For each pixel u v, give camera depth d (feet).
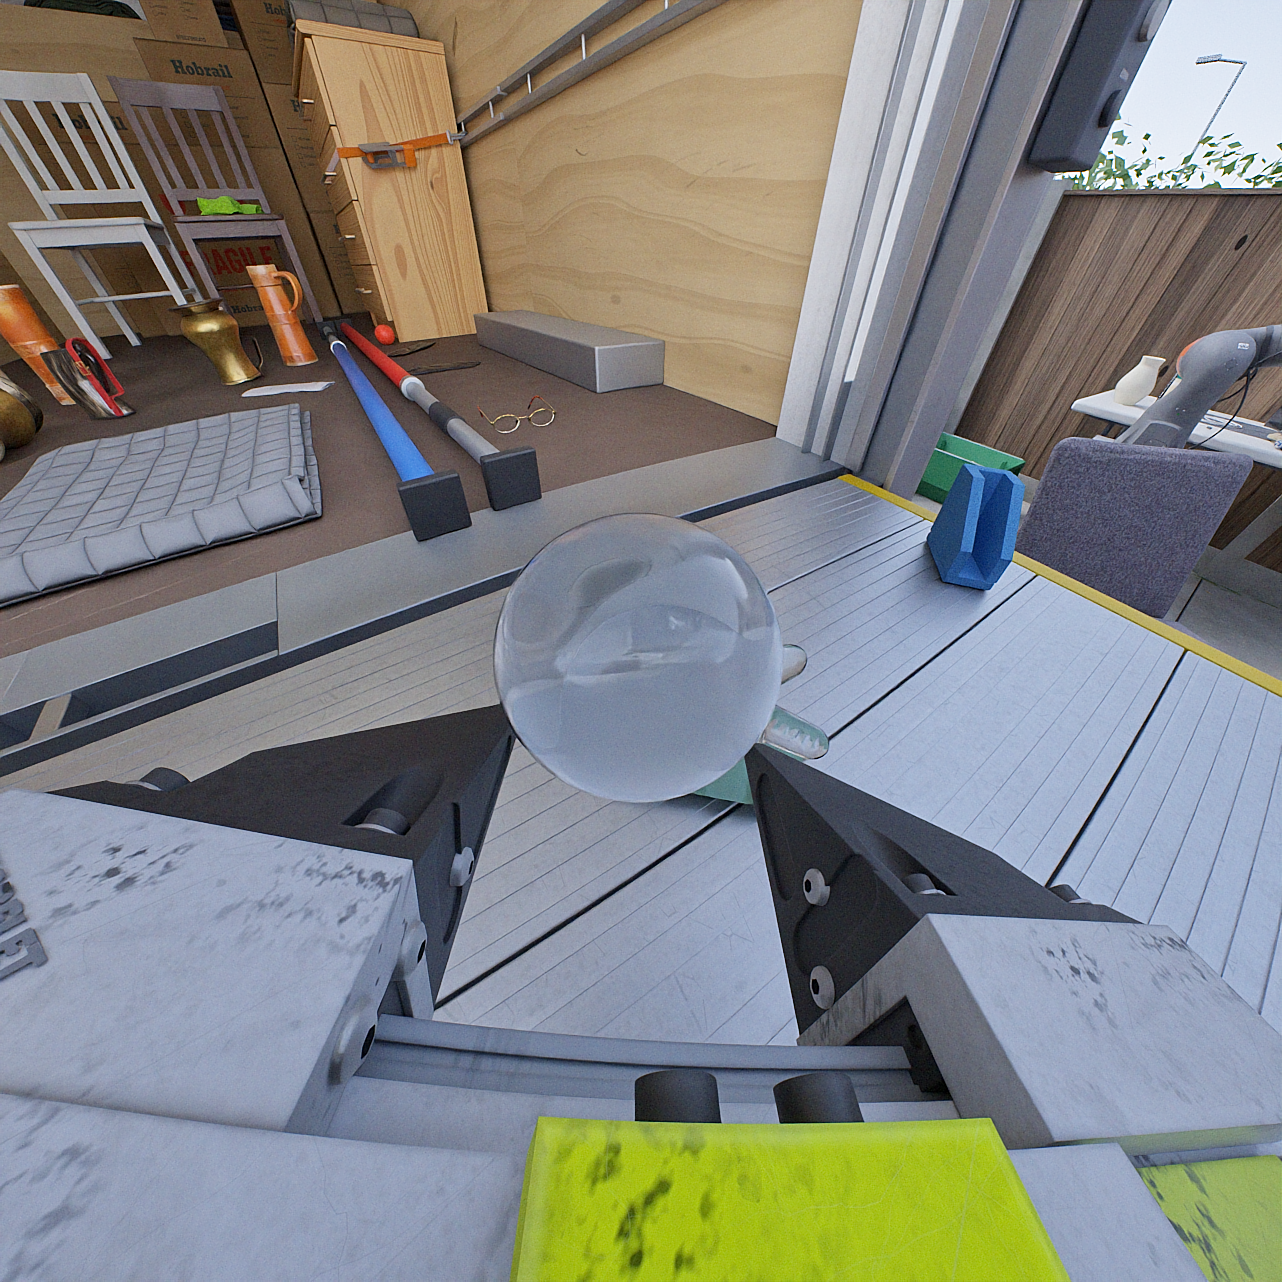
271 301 3.947
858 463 2.154
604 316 3.717
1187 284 5.772
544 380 3.528
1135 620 1.362
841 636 1.278
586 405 2.965
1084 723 1.053
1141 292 6.190
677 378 3.288
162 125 5.720
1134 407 5.699
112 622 1.291
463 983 0.668
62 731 0.984
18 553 1.345
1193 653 1.252
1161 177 8.181
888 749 0.997
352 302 8.310
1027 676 1.173
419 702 1.086
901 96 1.395
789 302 2.279
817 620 1.334
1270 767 0.951
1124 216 5.996
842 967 0.197
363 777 0.187
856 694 1.118
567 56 2.782
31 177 4.782
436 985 0.194
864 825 0.241
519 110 3.366
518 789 0.924
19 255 6.357
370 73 3.723
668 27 2.080
